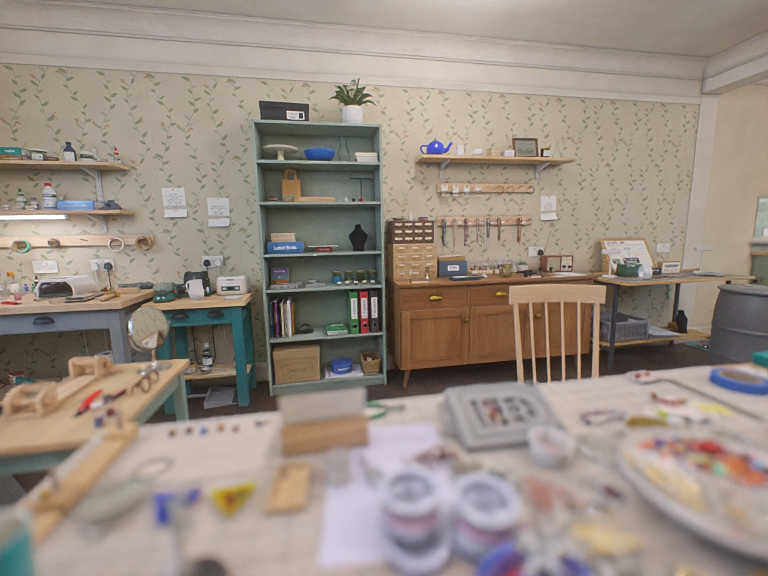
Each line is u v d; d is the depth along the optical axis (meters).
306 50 2.446
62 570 0.422
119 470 0.601
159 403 1.094
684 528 0.465
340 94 2.530
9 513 0.386
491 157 2.603
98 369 1.110
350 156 2.581
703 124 3.125
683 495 0.452
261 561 0.429
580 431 0.691
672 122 3.070
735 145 3.228
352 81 2.292
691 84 3.051
